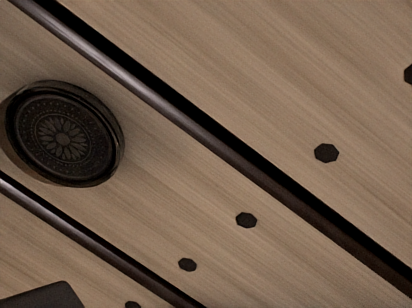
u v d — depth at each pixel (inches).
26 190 9.85
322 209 8.62
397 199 7.79
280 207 8.41
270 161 7.91
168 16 6.95
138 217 9.27
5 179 9.73
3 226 10.22
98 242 10.11
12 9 7.44
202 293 10.06
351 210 8.09
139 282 10.29
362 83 6.88
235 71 7.19
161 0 6.84
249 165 8.22
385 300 9.06
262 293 9.67
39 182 9.32
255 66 7.08
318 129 7.41
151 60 7.38
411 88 6.76
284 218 8.52
